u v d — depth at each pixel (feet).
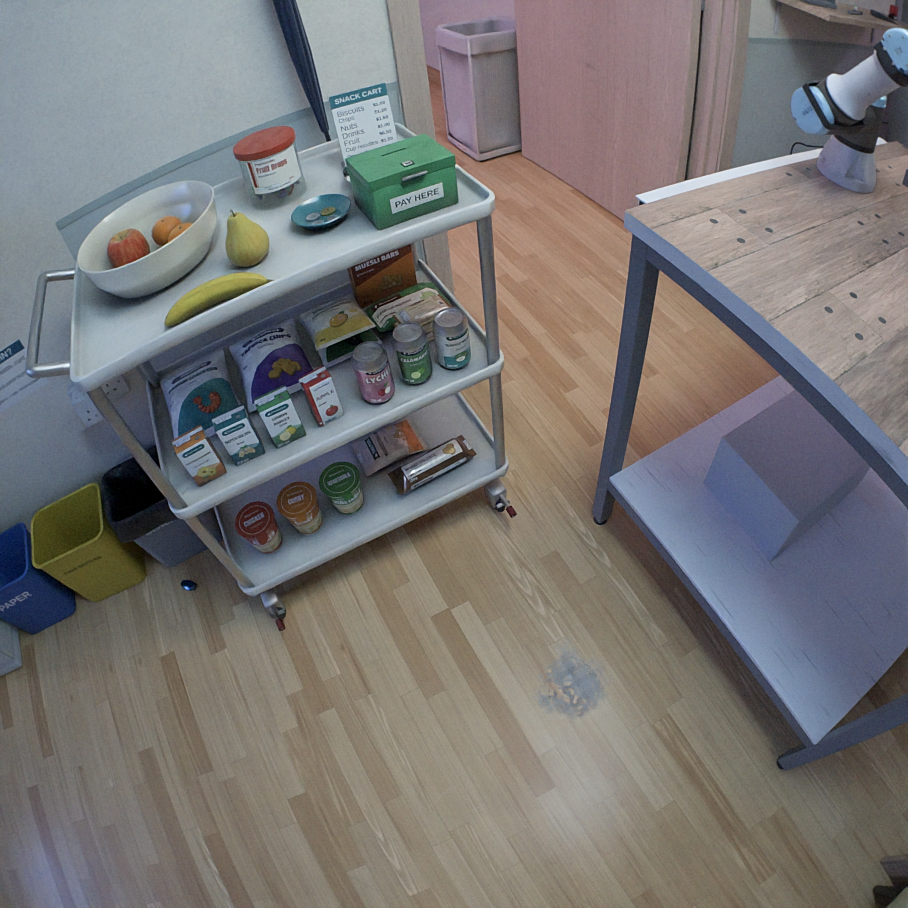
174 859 3.490
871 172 2.778
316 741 4.109
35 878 3.189
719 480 4.067
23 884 3.123
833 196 2.829
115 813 3.688
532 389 5.938
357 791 3.867
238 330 4.259
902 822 3.077
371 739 4.105
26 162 2.701
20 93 2.346
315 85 3.274
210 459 3.425
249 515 4.343
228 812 3.760
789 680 3.340
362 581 4.886
